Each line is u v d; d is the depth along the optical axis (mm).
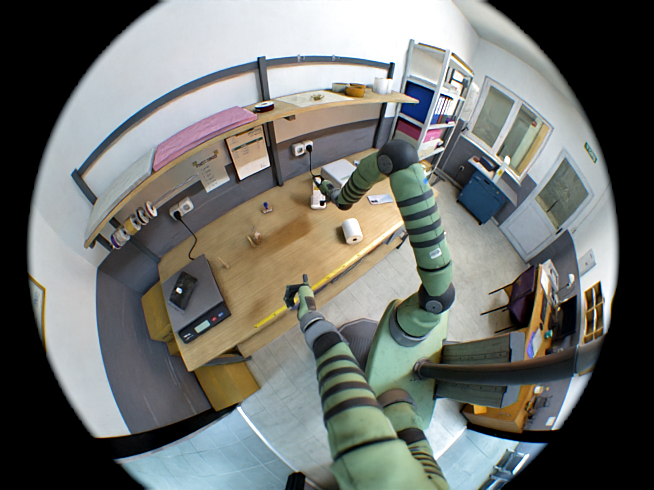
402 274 1823
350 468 77
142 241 699
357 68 735
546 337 619
